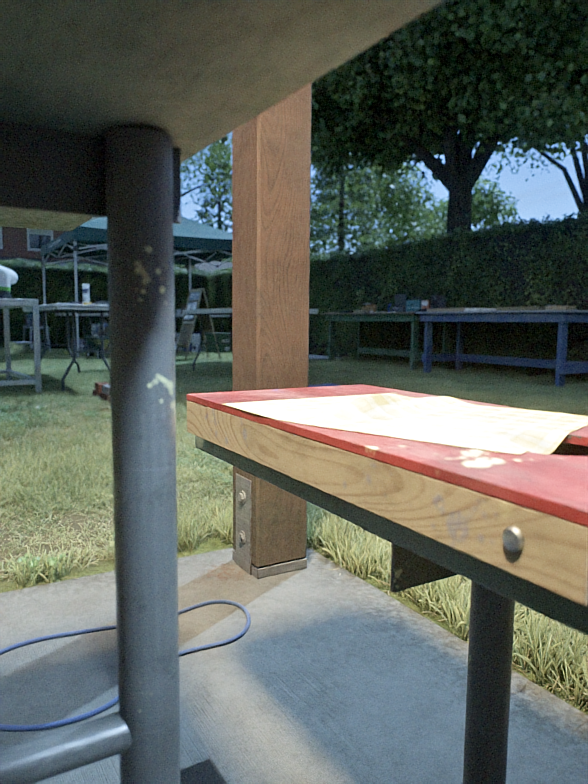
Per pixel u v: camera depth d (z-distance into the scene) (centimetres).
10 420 348.4
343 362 850.9
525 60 655.6
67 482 222.2
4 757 37.0
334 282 994.3
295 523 148.0
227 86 30.4
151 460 38.2
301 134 138.4
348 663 109.0
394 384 552.0
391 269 862.1
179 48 26.2
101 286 1287.1
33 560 142.1
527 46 630.4
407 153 952.6
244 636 118.0
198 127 36.9
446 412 69.0
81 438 296.5
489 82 704.6
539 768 83.5
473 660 59.0
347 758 85.2
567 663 102.7
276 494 144.4
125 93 31.5
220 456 84.9
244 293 142.6
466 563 46.0
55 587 138.9
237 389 148.4
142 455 38.0
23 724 91.7
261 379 139.4
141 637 39.3
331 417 62.9
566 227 630.2
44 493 205.5
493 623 57.4
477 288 731.2
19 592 136.2
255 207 135.8
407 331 846.2
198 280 1400.7
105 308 504.3
